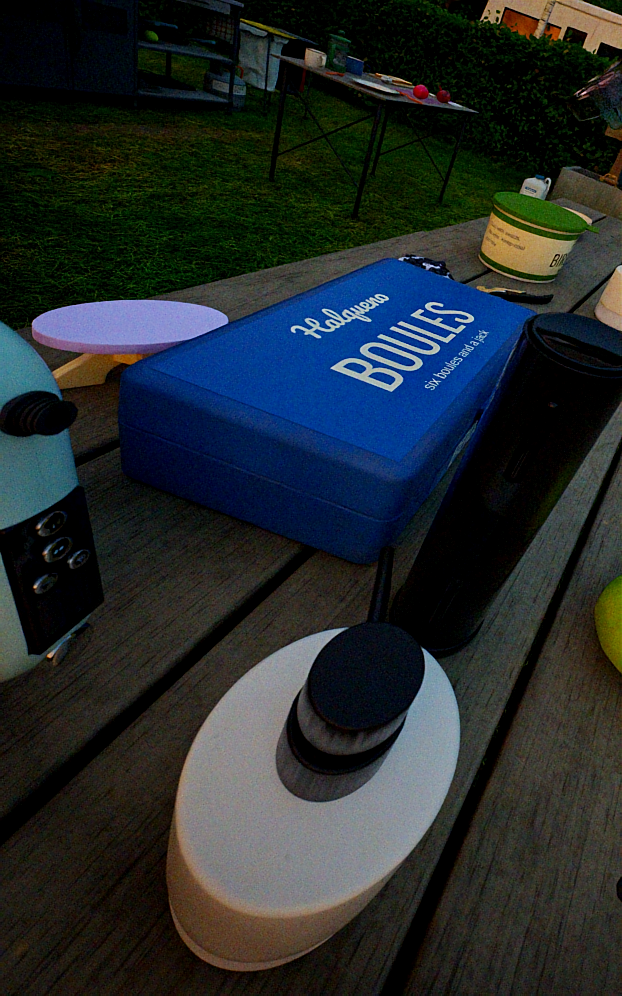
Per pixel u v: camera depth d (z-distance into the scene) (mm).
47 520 149
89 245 1651
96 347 317
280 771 147
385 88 2496
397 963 374
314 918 135
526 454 194
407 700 136
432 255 760
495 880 205
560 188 4238
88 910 167
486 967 185
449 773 164
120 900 171
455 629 258
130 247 1723
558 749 253
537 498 209
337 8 4834
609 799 242
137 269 1629
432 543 239
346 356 334
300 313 360
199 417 263
